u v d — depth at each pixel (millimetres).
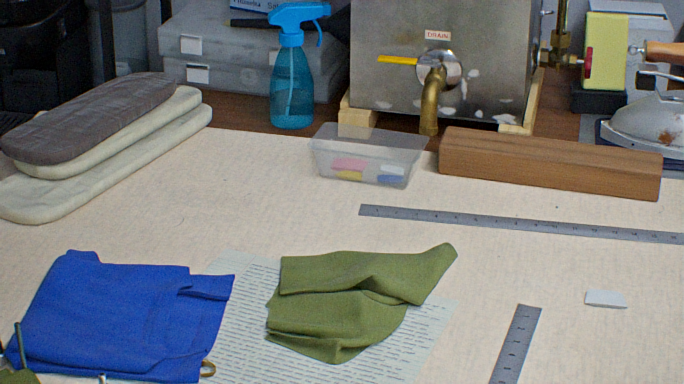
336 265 1442
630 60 1846
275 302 1375
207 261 1456
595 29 1799
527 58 1674
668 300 1388
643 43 1831
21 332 1280
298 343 1307
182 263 1451
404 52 1706
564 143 1641
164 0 2080
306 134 1774
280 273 1432
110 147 1637
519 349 1302
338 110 1847
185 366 1255
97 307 1349
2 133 2015
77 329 1311
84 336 1299
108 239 1497
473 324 1346
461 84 1709
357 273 1389
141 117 1713
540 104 1875
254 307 1370
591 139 1768
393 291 1365
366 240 1502
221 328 1333
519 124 1718
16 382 1189
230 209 1565
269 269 1439
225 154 1699
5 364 1266
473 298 1392
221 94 1895
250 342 1311
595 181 1598
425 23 1678
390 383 1250
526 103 1772
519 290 1407
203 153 1702
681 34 1914
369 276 1371
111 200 1583
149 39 2188
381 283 1368
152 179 1634
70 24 2020
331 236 1509
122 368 1245
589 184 1602
